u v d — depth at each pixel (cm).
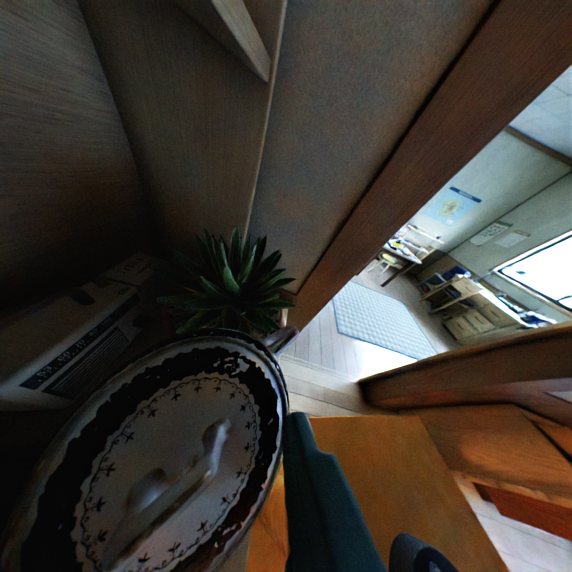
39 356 21.8
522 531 138.5
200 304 24.2
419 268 459.3
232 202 37.8
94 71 27.8
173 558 5.7
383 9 24.9
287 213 42.6
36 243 27.5
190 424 6.1
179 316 30.9
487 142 30.6
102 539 5.3
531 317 244.5
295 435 6.0
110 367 32.5
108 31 26.3
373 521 35.7
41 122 24.7
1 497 5.9
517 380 83.4
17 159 23.9
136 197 38.3
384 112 29.8
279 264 54.5
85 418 6.0
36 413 27.2
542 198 325.8
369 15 25.2
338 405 135.5
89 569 5.3
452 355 102.6
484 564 40.0
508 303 285.5
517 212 344.0
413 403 130.5
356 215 39.8
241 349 7.9
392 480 41.4
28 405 23.8
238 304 32.4
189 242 47.3
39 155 25.2
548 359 79.3
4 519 6.0
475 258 366.7
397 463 44.2
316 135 32.3
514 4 24.0
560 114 233.9
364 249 45.6
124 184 35.2
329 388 141.9
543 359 80.2
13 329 22.7
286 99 30.1
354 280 309.0
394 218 39.4
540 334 80.8
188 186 37.0
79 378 27.1
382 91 28.5
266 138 33.6
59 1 24.4
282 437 7.9
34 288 29.4
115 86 29.3
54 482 5.5
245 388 7.2
